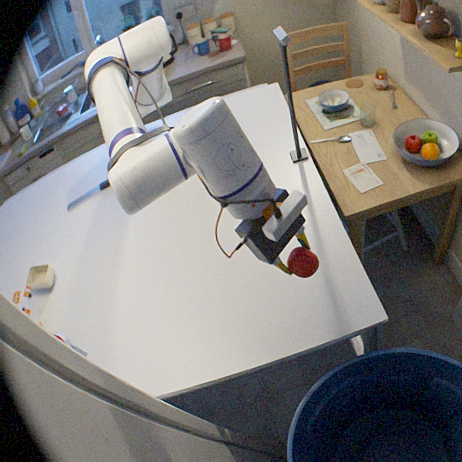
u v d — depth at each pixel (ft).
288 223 1.958
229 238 3.702
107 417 1.225
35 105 5.158
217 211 3.911
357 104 5.962
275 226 1.885
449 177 5.012
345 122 5.628
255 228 2.024
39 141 4.808
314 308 3.293
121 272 3.350
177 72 5.858
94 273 3.302
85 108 5.612
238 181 1.793
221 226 3.790
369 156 5.179
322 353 5.917
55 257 3.362
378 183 4.878
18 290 2.978
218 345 3.003
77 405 1.022
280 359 2.998
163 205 3.939
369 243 7.275
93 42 5.608
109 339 2.872
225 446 2.715
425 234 7.455
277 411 5.255
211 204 3.969
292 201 1.976
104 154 4.529
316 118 5.705
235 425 5.027
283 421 5.164
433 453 4.932
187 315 3.146
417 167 5.100
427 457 4.886
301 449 3.125
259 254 2.135
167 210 3.895
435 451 4.954
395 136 5.142
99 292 3.170
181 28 6.538
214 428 2.696
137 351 2.853
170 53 6.034
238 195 1.837
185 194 4.051
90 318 2.970
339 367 3.305
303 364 5.778
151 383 2.689
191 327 3.078
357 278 3.499
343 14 7.591
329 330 3.174
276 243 2.170
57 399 0.893
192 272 3.430
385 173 5.005
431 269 6.978
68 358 1.113
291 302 3.315
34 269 3.028
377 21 6.216
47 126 5.133
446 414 4.386
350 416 4.832
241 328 3.123
